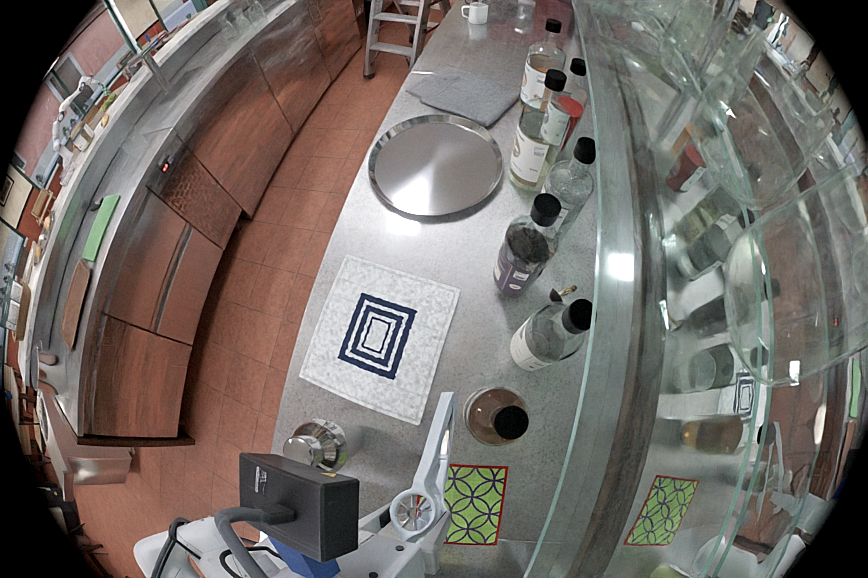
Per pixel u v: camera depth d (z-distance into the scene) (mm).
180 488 1239
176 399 1233
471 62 861
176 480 1254
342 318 621
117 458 1023
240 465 141
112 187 838
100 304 724
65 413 519
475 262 651
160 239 1040
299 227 1719
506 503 507
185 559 202
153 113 979
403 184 709
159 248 1045
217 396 1437
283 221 1738
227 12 1192
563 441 539
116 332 824
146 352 1020
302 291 1603
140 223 895
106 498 1085
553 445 538
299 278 1625
